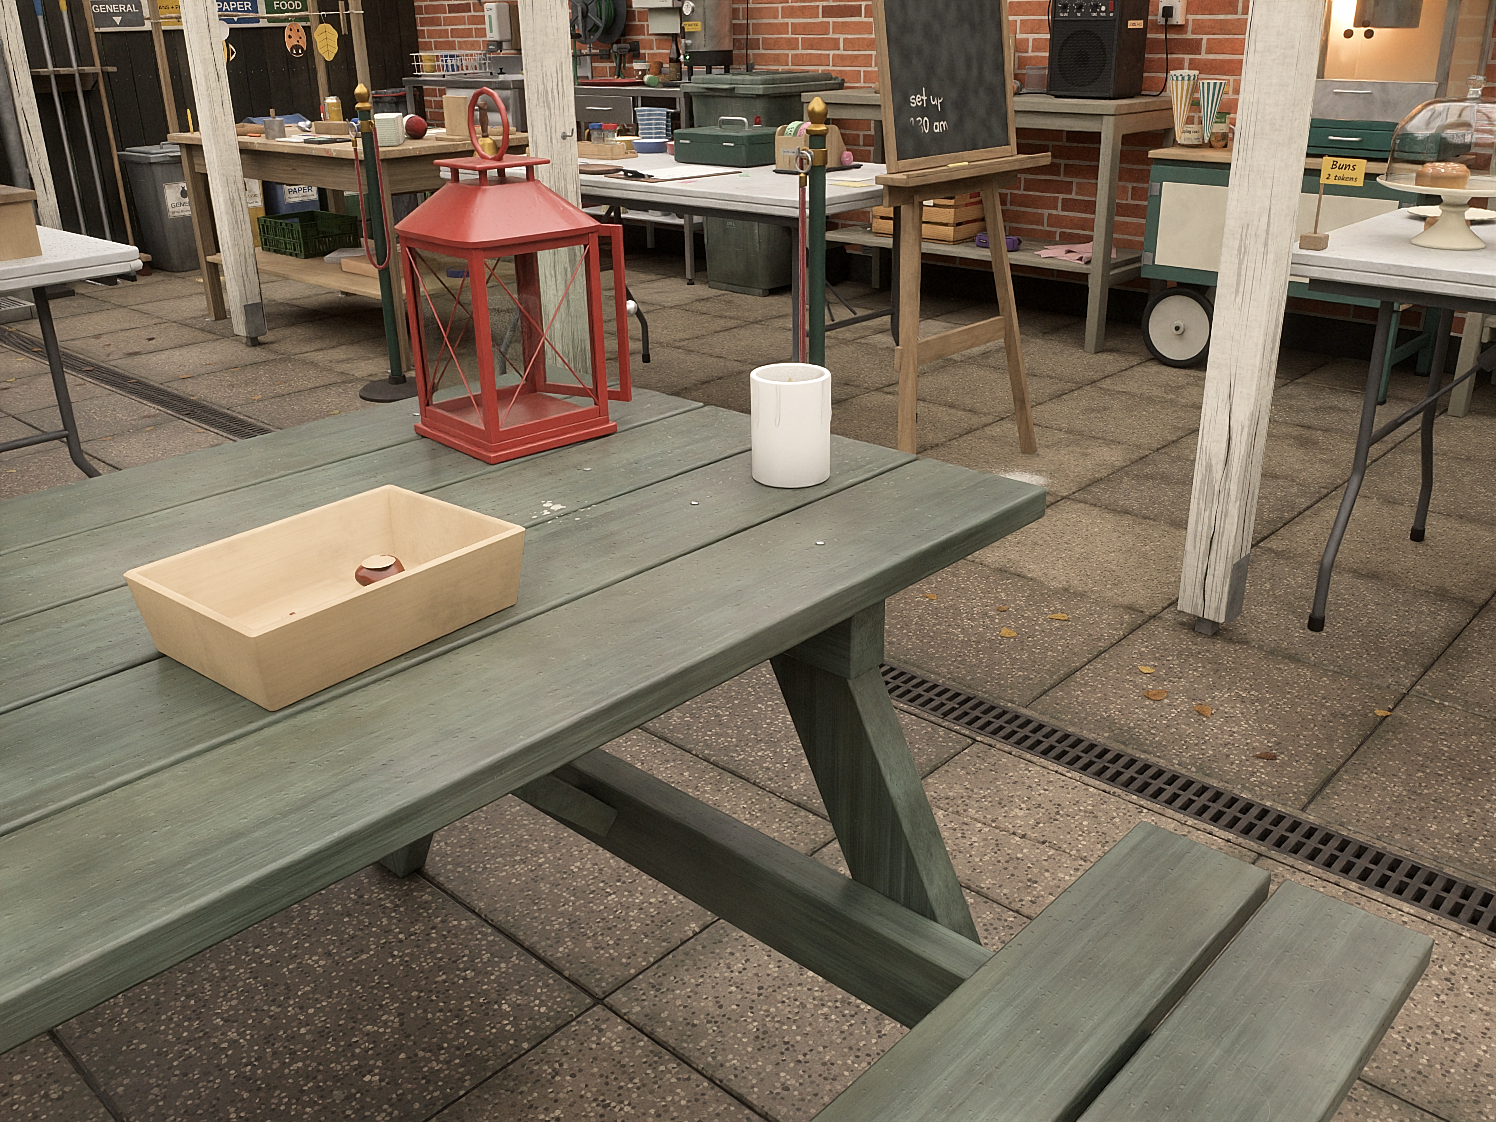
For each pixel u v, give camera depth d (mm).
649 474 1207
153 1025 1586
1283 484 3346
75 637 902
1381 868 1842
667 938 1729
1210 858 1140
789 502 1131
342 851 682
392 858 1856
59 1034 1574
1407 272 2187
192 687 831
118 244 2610
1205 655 2464
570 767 1363
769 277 5639
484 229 1170
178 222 6463
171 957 621
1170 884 1107
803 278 2894
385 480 1203
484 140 3941
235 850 665
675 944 1720
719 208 3235
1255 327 2262
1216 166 4121
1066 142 5055
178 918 619
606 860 1893
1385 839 1907
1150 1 4658
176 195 6415
